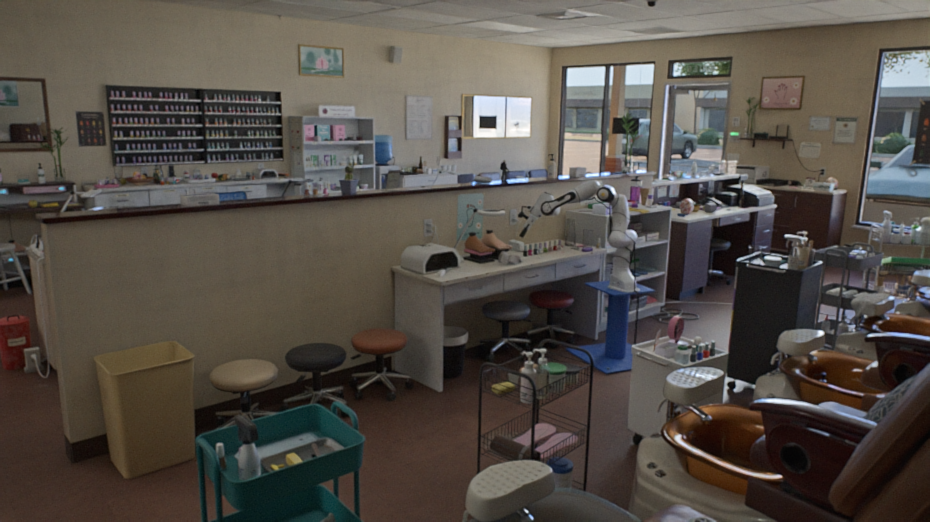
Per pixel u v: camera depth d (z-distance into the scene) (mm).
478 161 10246
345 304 4079
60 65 6423
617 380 4303
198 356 3517
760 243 7112
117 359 3198
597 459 3306
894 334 2841
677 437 2610
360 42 8549
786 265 4045
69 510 2814
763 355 4005
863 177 7790
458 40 9601
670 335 3406
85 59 6553
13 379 4158
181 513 2806
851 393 3043
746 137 8727
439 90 9521
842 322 4766
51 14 6308
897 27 7333
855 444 2075
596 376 4364
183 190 6967
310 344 3822
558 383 2559
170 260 3340
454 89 9700
